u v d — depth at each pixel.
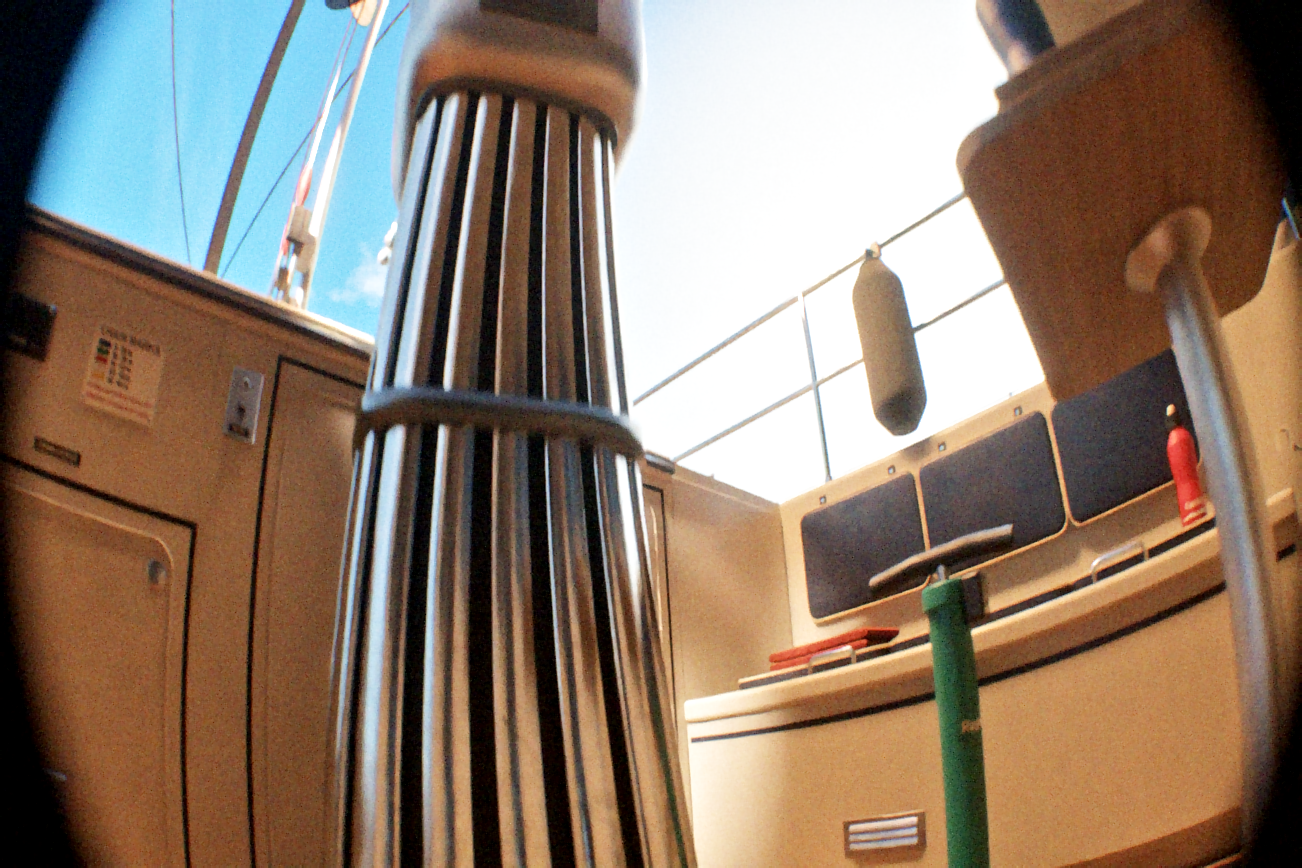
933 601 0.859
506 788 0.410
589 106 0.710
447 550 0.466
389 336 0.533
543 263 0.612
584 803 0.428
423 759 0.413
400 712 0.406
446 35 0.626
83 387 0.590
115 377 0.641
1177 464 0.951
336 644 0.441
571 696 0.460
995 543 0.822
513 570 0.482
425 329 0.534
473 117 0.667
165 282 0.727
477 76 0.652
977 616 0.813
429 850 0.368
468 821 0.388
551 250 0.619
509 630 0.461
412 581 0.456
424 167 0.615
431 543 0.463
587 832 0.419
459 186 0.628
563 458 0.540
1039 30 0.429
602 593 0.521
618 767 0.474
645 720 0.483
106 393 0.624
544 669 0.482
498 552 0.482
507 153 0.668
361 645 0.439
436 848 0.371
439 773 0.395
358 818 0.365
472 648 0.464
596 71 0.699
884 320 1.697
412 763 0.409
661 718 0.515
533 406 0.539
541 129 0.700
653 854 0.433
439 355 0.552
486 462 0.532
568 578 0.499
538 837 0.403
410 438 0.492
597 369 0.595
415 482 0.480
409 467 0.482
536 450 0.556
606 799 0.436
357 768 0.380
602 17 0.720
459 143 0.621
